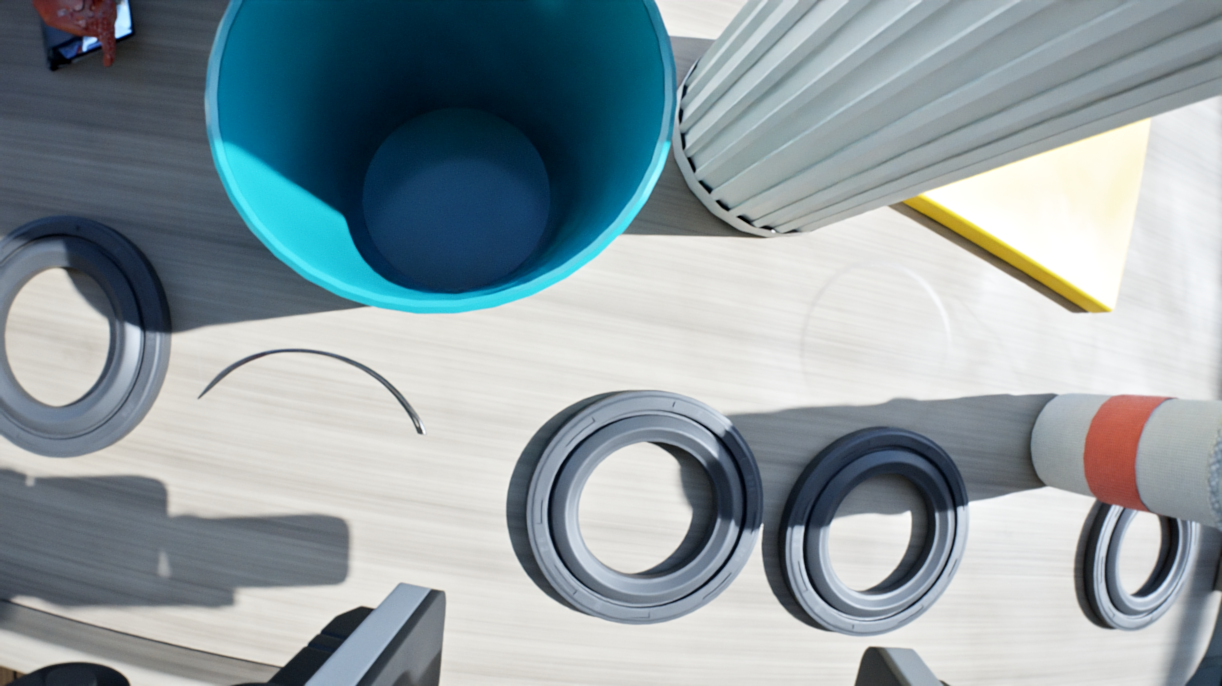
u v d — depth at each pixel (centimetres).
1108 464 19.3
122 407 17.3
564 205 17.7
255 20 10.3
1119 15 6.7
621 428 19.8
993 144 11.0
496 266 19.6
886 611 21.3
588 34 13.2
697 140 18.7
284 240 10.2
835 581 21.1
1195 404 17.3
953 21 9.0
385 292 10.5
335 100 14.9
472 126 19.5
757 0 14.7
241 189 10.0
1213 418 16.1
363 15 13.2
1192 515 16.5
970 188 21.6
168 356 18.0
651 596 19.8
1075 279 22.5
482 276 19.5
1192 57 6.9
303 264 10.0
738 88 15.9
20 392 16.7
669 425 20.0
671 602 20.2
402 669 8.3
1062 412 22.0
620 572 20.2
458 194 19.4
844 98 12.4
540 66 15.7
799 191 16.8
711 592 20.4
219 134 9.8
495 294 10.5
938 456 21.9
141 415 17.6
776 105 14.5
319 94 14.0
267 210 10.4
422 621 9.0
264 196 10.7
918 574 21.7
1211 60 6.7
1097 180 22.8
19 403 16.6
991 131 10.3
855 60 11.2
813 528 20.9
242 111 10.6
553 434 20.0
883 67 10.9
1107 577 23.5
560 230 16.5
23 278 16.7
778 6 13.4
